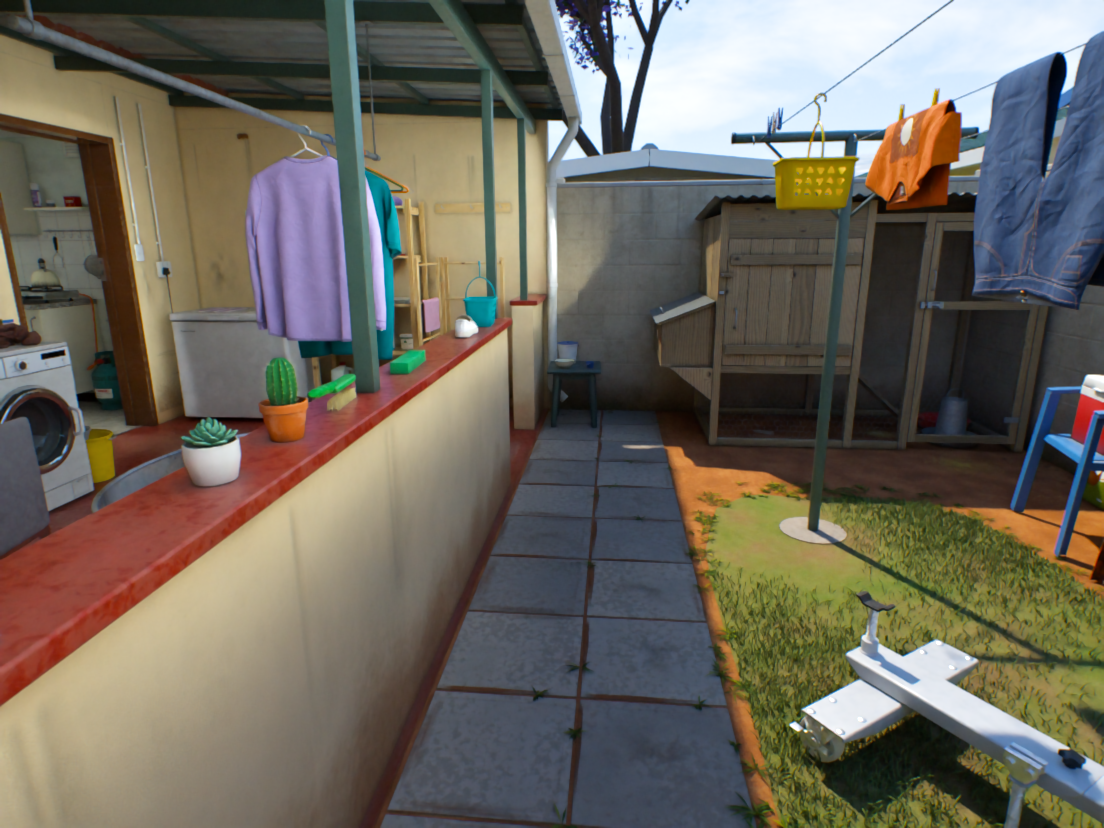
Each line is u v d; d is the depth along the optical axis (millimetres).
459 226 5171
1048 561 2733
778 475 3848
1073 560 2789
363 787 1540
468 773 1677
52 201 5346
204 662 925
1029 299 1484
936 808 1557
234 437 1068
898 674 1740
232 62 3959
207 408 5097
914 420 4245
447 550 2298
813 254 4062
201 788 923
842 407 5221
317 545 1276
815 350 4187
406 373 1935
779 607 2437
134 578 747
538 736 1802
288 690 1170
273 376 1234
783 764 1699
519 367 4730
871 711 1673
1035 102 1470
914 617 2365
